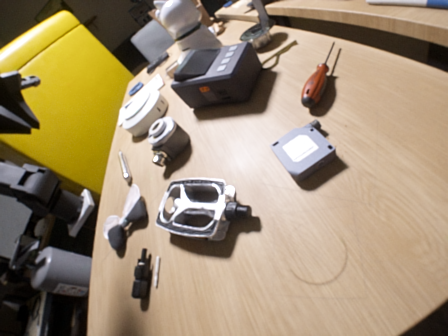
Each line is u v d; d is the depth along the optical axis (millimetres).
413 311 81
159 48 1345
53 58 789
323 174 174
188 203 214
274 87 293
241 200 206
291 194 180
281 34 393
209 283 166
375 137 165
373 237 122
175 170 300
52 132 747
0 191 267
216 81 283
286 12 393
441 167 118
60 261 676
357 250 123
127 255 242
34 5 1851
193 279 176
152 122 436
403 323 81
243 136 265
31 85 218
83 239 1216
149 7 2259
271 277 144
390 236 115
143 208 268
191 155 301
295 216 166
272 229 169
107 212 335
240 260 166
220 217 182
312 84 218
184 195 224
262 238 169
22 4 1777
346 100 208
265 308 130
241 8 680
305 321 111
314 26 384
